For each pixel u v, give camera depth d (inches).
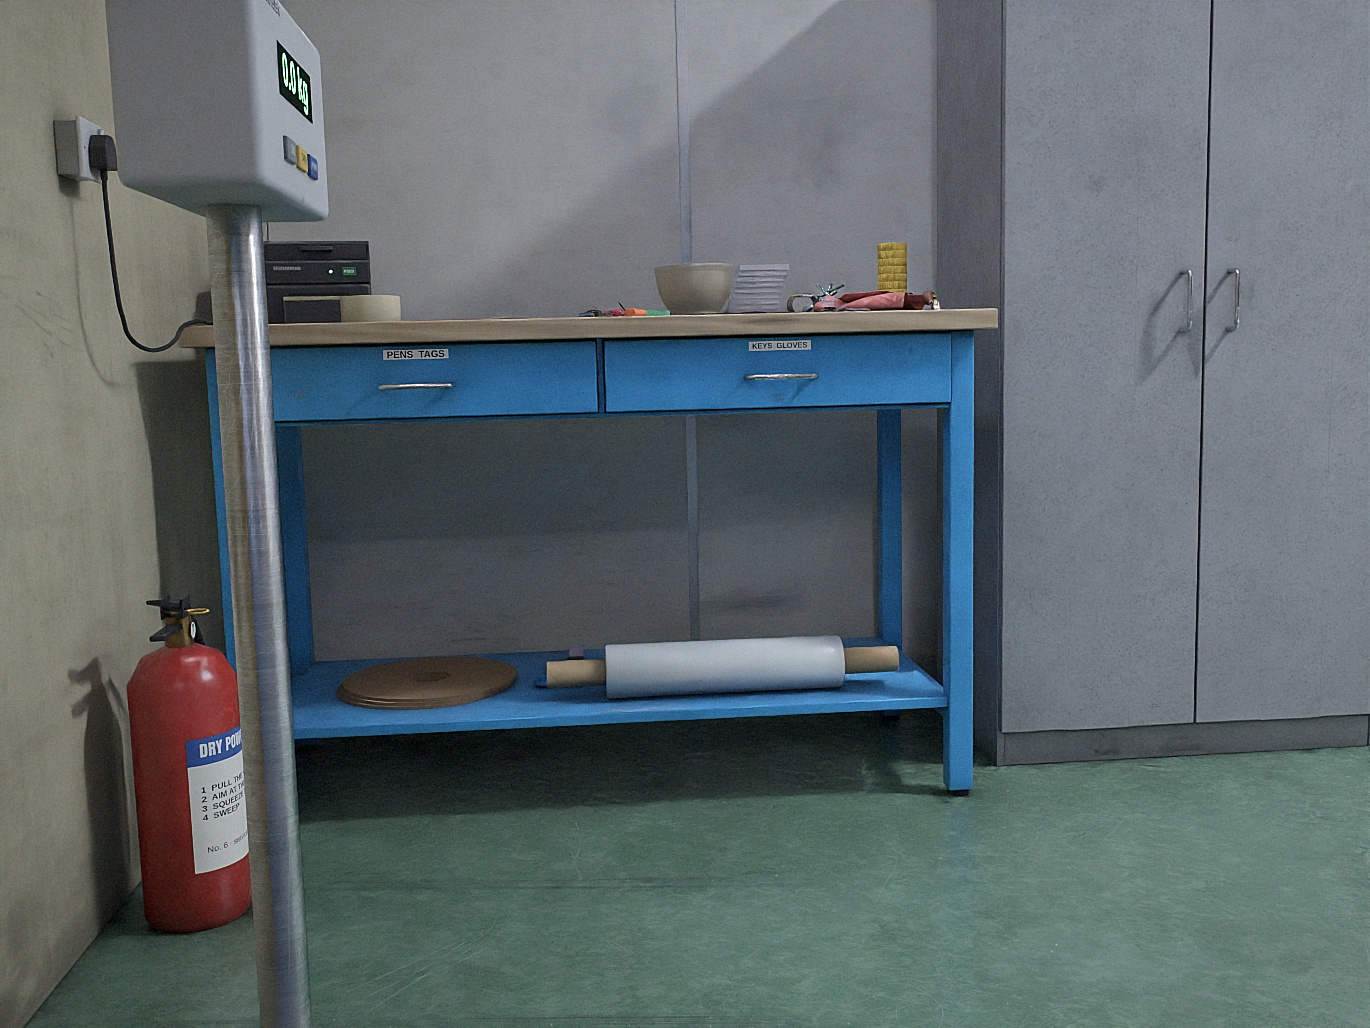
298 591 108.88
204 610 76.02
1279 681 102.62
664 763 104.90
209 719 74.80
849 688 97.85
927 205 117.23
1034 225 96.47
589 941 73.36
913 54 115.52
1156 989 66.36
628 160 114.31
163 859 74.91
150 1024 65.30
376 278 113.51
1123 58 95.62
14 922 64.53
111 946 74.21
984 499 102.79
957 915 75.55
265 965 39.78
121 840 80.06
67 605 72.77
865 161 116.24
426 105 112.18
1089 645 100.79
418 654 117.78
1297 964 68.64
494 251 114.17
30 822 66.83
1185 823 89.09
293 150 36.29
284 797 39.36
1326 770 99.29
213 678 75.14
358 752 109.85
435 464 115.89
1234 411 99.62
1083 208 96.67
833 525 119.93
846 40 114.83
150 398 88.73
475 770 104.29
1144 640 101.15
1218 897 77.13
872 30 114.94
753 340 89.48
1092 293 97.50
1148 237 97.38
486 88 112.48
